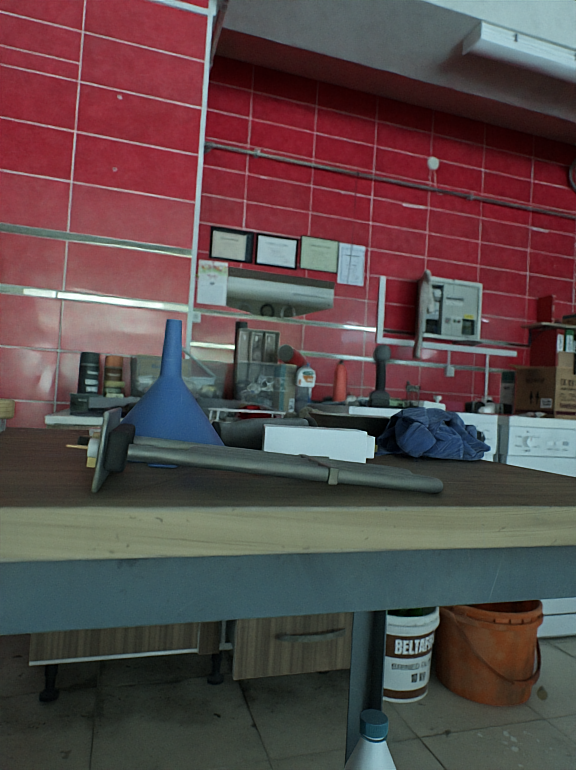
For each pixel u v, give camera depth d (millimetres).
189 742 1310
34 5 2086
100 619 237
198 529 235
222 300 3797
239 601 256
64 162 2109
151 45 2217
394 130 4237
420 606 285
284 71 3968
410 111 4282
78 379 1986
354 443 437
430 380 4299
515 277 4562
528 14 2796
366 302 4142
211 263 3780
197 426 401
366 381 4130
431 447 510
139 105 2199
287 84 3975
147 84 2210
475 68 3104
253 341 2164
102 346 2141
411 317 4256
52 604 231
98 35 2156
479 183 4468
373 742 634
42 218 2082
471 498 304
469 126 4447
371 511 260
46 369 2078
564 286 4719
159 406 397
